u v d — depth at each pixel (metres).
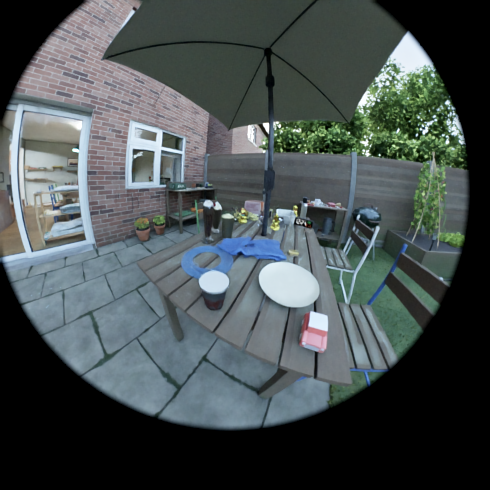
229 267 0.493
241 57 0.757
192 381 0.278
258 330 0.219
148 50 0.496
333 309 0.238
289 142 2.871
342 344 0.133
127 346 0.366
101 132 1.214
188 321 0.668
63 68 0.523
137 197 1.862
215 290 0.269
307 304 0.267
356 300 0.685
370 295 0.672
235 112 1.515
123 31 0.290
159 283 0.352
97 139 1.187
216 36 0.534
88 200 1.173
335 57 0.477
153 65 0.618
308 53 0.571
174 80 0.806
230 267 0.486
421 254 0.598
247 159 2.750
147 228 1.868
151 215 2.127
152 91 1.741
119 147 1.494
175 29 0.407
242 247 0.627
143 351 0.374
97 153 1.223
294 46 0.569
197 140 3.027
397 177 1.238
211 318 0.253
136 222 1.754
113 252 1.275
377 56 0.281
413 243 0.769
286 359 0.138
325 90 0.852
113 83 1.145
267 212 0.812
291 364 0.125
